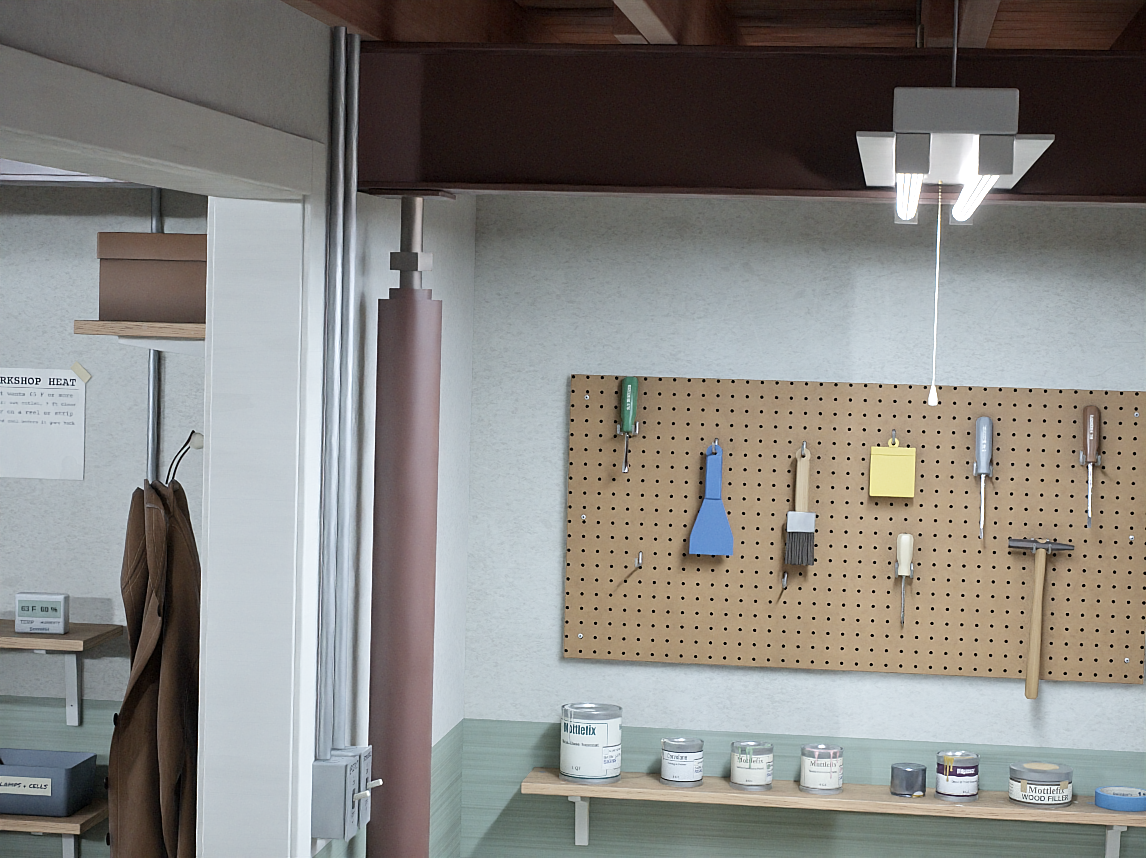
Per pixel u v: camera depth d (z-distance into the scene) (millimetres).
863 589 4124
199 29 2519
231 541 3006
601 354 4189
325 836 3125
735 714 4188
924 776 4061
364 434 3376
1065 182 3184
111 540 4327
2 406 4340
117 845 3252
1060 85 3178
